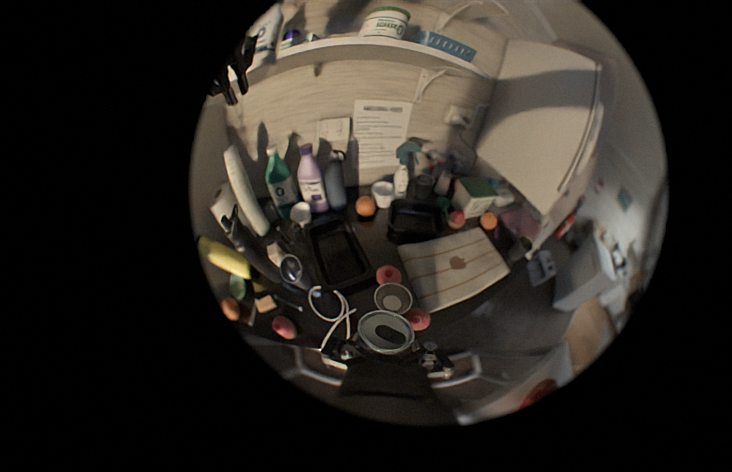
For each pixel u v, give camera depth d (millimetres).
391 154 592
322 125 358
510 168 585
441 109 555
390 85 410
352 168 546
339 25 152
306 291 213
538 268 1370
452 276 385
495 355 329
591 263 628
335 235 393
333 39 107
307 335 102
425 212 570
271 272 150
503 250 504
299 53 88
